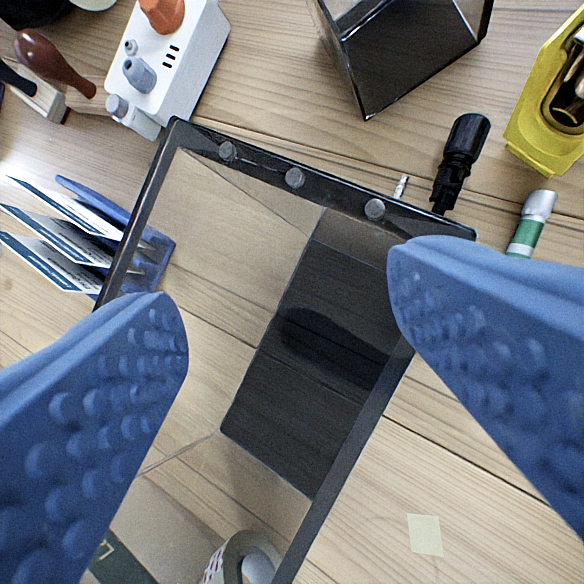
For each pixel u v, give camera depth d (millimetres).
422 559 217
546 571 195
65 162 350
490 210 211
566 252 197
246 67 279
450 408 214
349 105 247
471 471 209
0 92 385
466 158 202
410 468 221
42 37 269
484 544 205
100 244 309
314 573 240
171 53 262
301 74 261
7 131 384
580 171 197
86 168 340
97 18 341
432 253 50
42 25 350
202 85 284
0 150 388
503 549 202
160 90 264
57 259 290
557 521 194
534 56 208
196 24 255
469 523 208
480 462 207
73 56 352
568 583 191
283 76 266
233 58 284
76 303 336
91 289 267
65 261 294
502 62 213
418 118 229
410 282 53
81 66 347
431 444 217
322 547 239
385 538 225
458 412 213
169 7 250
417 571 217
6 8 334
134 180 317
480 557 206
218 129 286
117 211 285
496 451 205
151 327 56
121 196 321
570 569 191
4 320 373
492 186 212
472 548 207
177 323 65
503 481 203
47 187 359
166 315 61
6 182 382
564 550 192
